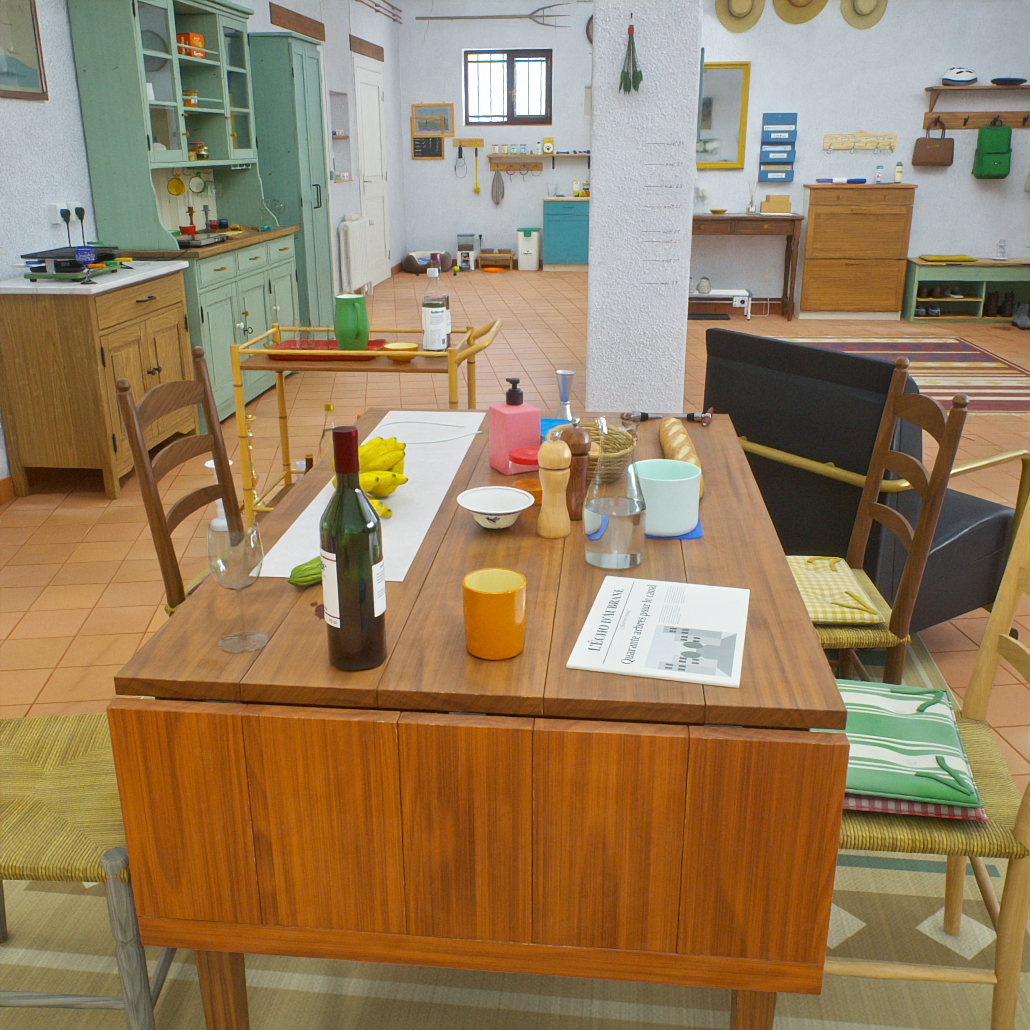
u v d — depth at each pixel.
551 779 1.235
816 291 8.432
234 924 1.358
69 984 1.804
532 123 11.840
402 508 1.867
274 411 5.694
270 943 1.362
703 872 1.256
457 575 1.580
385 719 1.237
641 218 4.068
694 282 8.780
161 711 1.262
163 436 4.721
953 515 2.790
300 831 1.298
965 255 8.323
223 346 5.340
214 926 1.363
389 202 11.316
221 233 5.611
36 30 4.376
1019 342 7.483
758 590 1.519
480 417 2.485
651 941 1.297
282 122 6.413
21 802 1.560
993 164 8.042
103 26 4.649
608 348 4.248
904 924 1.928
